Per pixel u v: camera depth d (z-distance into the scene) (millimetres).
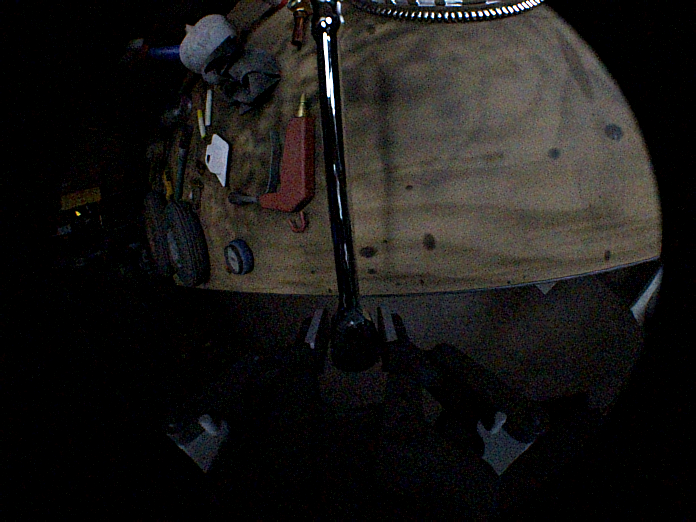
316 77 196
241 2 202
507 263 163
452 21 112
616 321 547
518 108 120
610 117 69
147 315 4261
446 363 71
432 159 172
